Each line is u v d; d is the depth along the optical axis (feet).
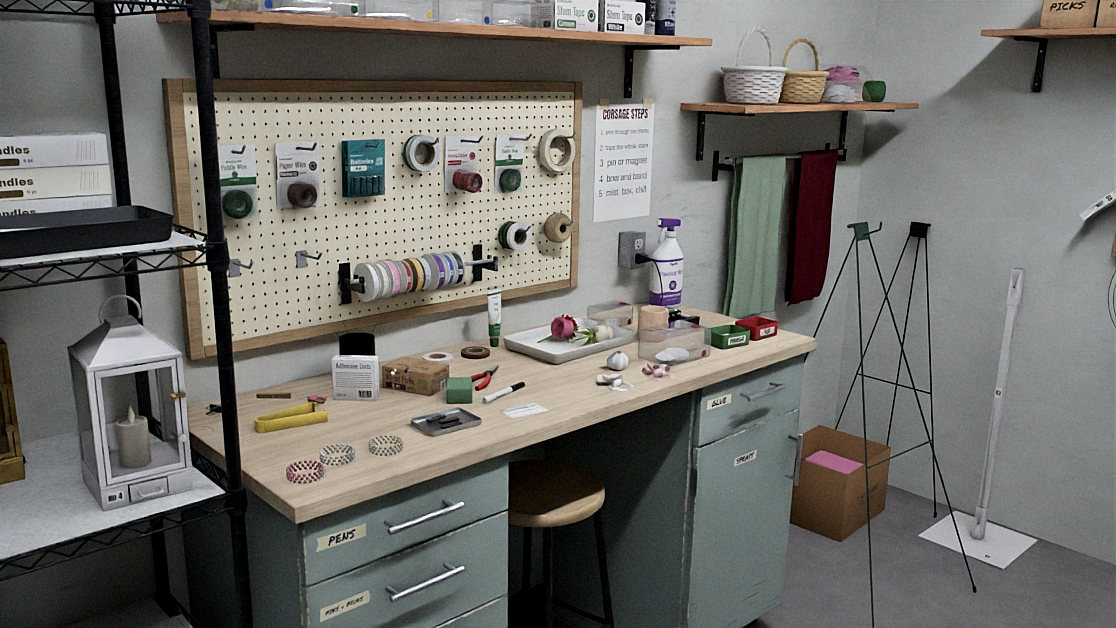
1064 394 10.430
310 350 6.912
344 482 5.197
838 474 10.555
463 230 7.560
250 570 5.669
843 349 12.411
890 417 12.063
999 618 9.253
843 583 9.833
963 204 10.920
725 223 10.091
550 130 7.924
